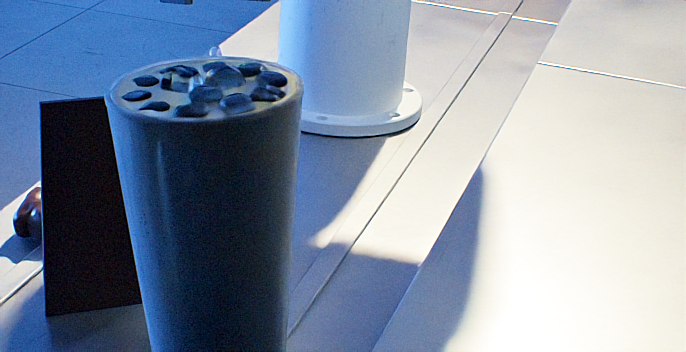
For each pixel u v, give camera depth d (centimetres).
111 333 67.2
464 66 108.6
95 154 65.5
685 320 61.5
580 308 61.9
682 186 76.1
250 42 111.1
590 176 76.4
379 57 93.3
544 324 60.3
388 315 71.0
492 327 59.7
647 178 76.8
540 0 129.6
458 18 121.9
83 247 67.3
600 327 60.4
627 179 76.4
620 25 104.9
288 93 57.7
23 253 74.3
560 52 97.3
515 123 83.3
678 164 79.1
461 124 97.4
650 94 90.3
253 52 108.8
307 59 93.4
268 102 56.7
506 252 66.7
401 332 58.8
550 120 84.2
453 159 91.3
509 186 74.3
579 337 59.4
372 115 94.9
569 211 71.8
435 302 61.5
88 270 68.0
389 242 79.0
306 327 69.2
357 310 71.2
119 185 66.8
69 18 382.2
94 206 66.7
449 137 94.9
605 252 67.5
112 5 396.4
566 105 87.0
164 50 362.1
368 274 75.1
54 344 65.8
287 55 94.8
